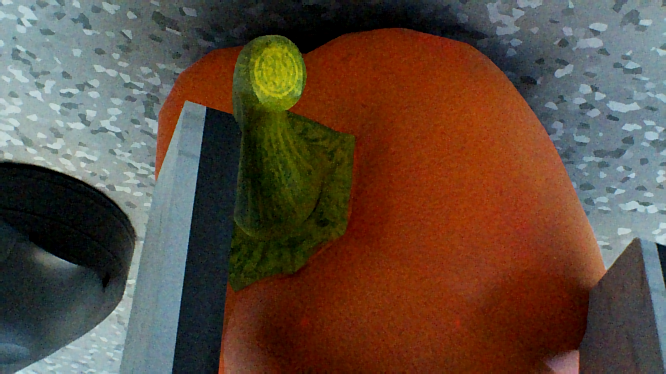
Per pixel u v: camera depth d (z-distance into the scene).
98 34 0.233
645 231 0.262
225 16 0.222
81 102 0.254
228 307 0.191
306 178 0.188
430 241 0.180
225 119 0.175
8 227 0.272
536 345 0.194
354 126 0.196
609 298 0.196
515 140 0.195
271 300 0.184
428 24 0.215
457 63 0.197
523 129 0.200
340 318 0.175
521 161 0.194
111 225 0.285
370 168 0.187
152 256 0.167
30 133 0.268
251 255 0.192
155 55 0.236
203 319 0.150
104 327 0.355
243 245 0.194
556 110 0.230
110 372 0.386
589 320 0.201
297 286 0.183
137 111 0.254
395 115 0.190
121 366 0.172
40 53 0.241
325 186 0.191
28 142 0.271
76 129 0.263
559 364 0.200
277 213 0.188
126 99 0.250
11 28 0.235
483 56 0.208
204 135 0.172
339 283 0.178
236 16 0.221
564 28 0.210
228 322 0.190
